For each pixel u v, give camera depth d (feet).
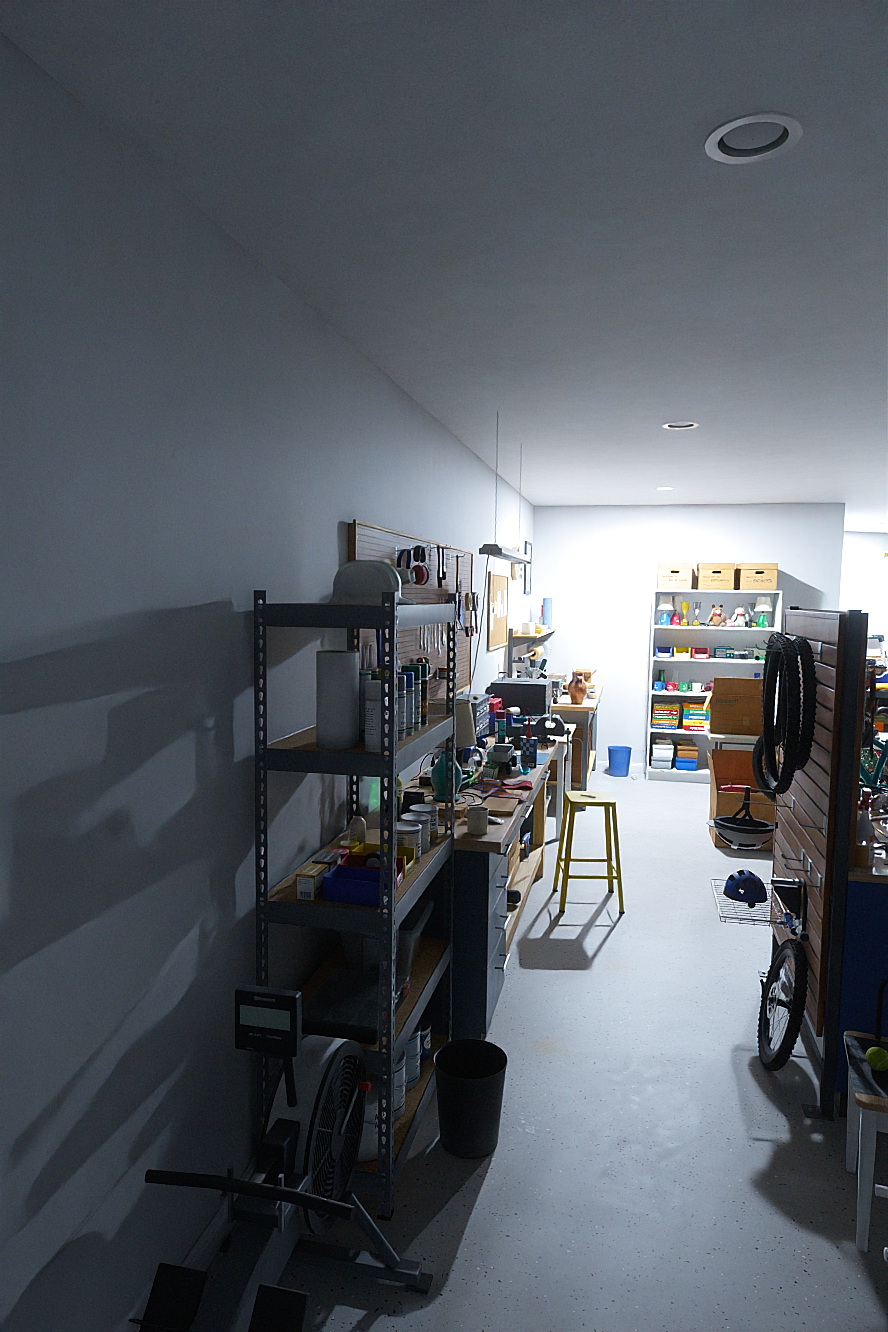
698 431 15.885
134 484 6.160
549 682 21.459
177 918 6.949
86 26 4.711
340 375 10.254
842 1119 9.851
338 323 9.818
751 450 17.839
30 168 5.026
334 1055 7.131
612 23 4.628
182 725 6.926
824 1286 7.453
